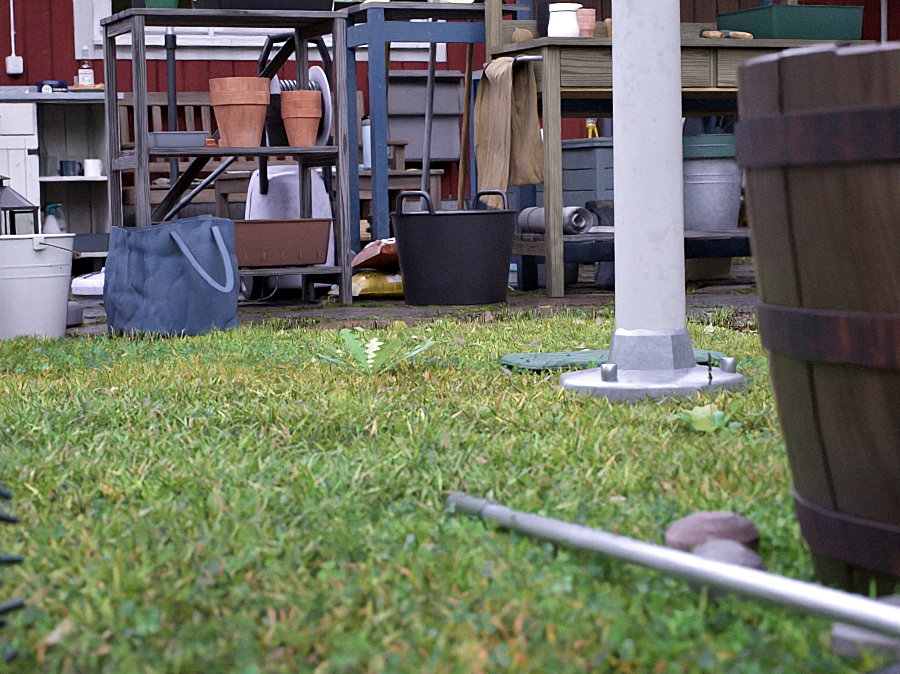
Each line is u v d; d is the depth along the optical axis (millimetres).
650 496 2103
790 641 1417
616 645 1409
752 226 1605
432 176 9098
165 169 10064
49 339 4632
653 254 3248
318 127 6832
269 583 1703
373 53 6877
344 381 3443
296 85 6715
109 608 1568
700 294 6571
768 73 1515
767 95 1520
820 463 1535
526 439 2644
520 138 6736
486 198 6807
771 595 1332
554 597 1596
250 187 6936
